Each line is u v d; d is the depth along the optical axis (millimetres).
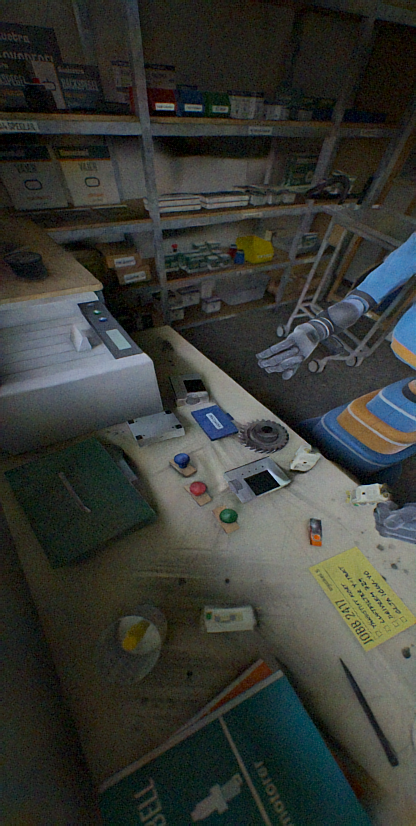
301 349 534
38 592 431
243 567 467
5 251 859
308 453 529
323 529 515
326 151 1427
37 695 343
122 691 365
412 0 1168
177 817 282
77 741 355
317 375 1871
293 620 424
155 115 1059
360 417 935
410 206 2009
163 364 795
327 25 1324
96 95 1075
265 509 534
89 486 485
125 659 369
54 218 1255
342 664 389
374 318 2277
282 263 1940
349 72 1198
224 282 2355
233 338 2101
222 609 395
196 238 1915
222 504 536
